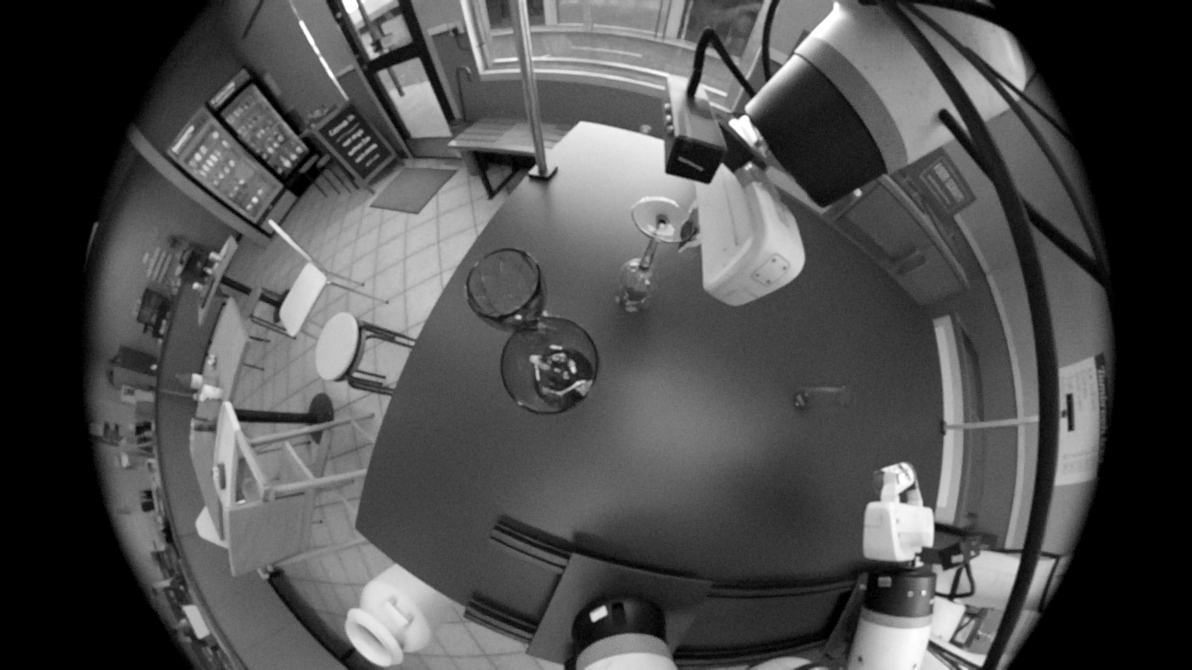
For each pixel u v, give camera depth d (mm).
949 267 355
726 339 388
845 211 556
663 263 424
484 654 630
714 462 329
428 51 643
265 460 752
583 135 548
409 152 1553
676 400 355
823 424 350
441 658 570
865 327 424
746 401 359
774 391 365
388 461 298
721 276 149
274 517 229
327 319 1120
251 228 1012
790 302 421
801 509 303
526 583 261
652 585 241
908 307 475
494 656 633
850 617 176
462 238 1320
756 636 221
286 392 939
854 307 438
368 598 335
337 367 586
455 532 277
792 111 70
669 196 481
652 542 291
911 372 399
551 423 337
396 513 273
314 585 545
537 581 263
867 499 299
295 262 1256
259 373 934
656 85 771
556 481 314
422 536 267
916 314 473
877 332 424
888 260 571
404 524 269
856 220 552
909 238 435
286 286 1179
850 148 61
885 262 588
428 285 1218
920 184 406
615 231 440
